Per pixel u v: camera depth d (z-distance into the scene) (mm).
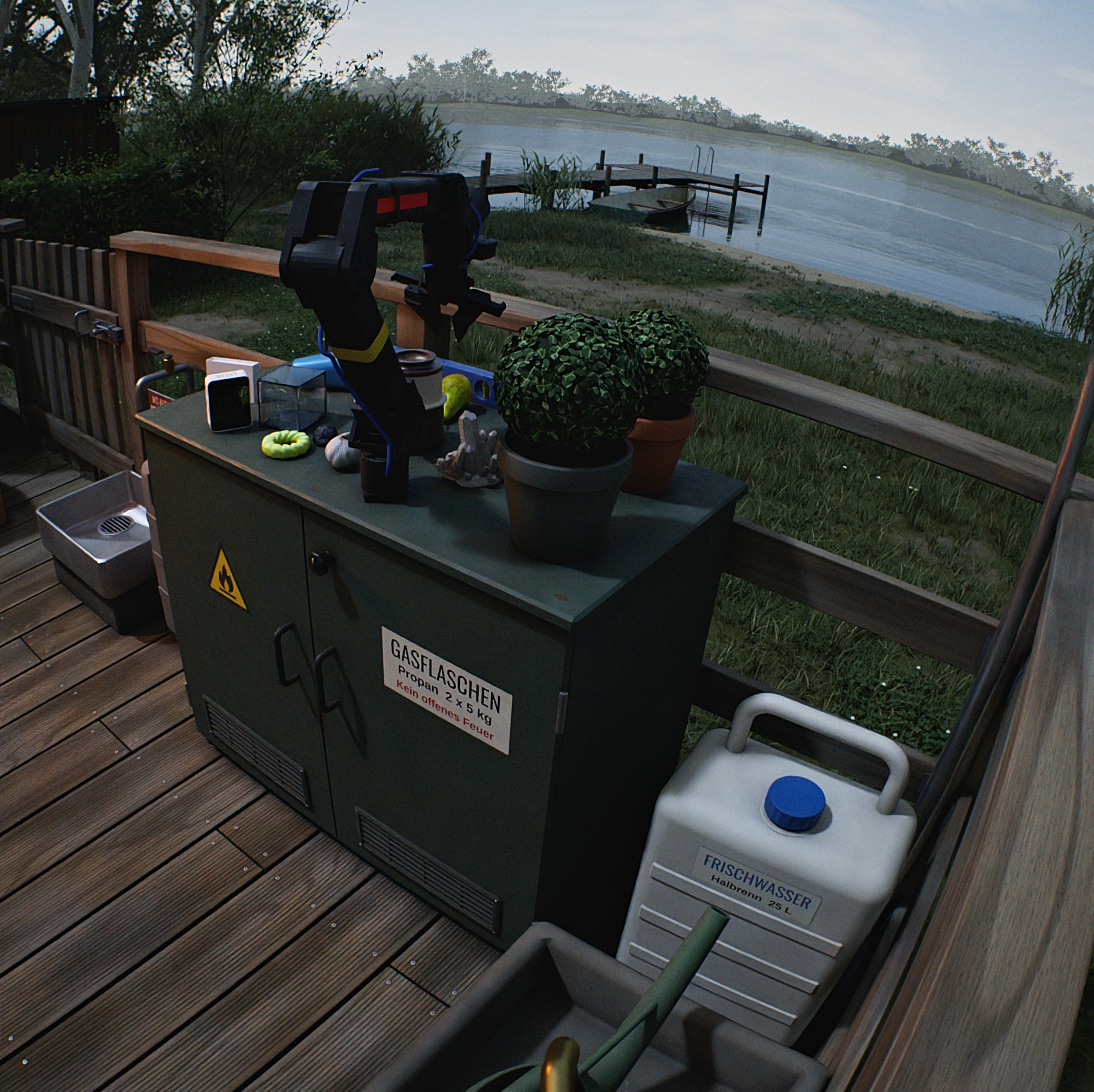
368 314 881
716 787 1042
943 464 1013
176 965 1205
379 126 13455
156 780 1560
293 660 1273
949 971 360
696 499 1148
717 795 1030
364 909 1370
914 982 625
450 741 1115
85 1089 960
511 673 989
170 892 1333
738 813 1006
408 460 1070
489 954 1317
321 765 1363
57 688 1745
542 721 992
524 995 927
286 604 1220
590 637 964
